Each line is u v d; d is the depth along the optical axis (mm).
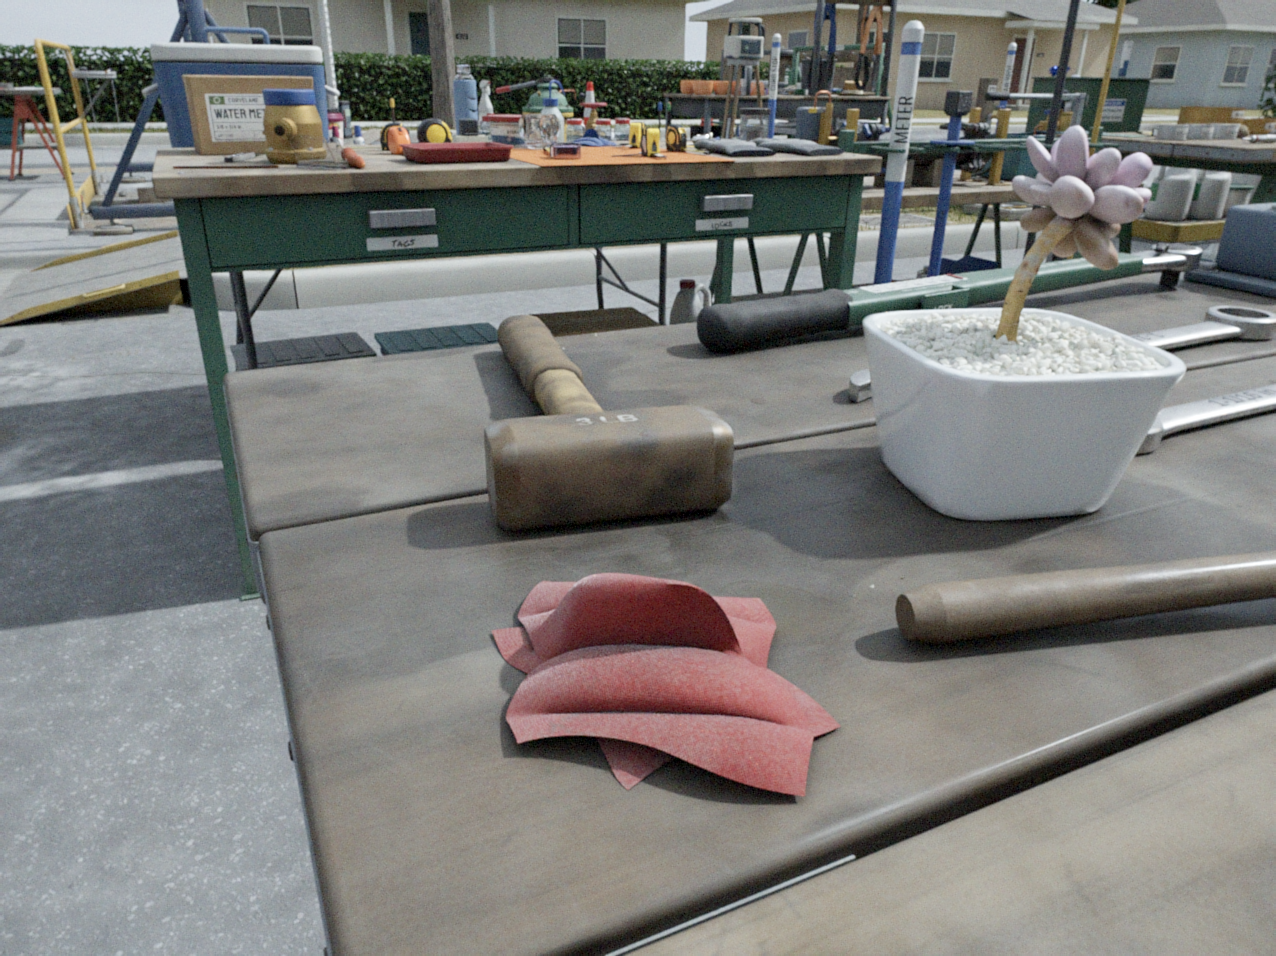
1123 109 6371
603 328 2266
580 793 247
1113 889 220
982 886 220
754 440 495
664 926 217
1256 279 865
